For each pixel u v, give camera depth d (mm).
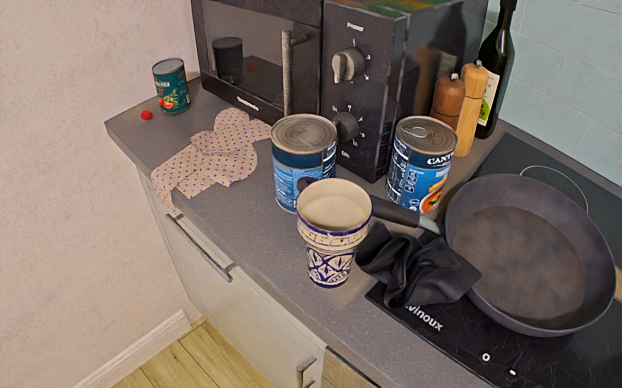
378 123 494
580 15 503
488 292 424
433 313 413
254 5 543
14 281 703
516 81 672
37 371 854
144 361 1216
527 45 613
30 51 536
